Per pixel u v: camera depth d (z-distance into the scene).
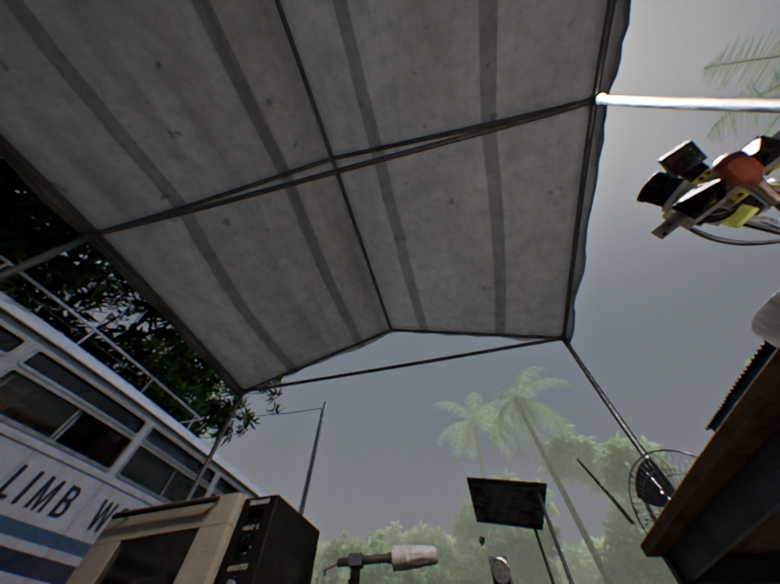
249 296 2.745
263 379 3.396
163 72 1.878
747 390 0.425
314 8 1.848
